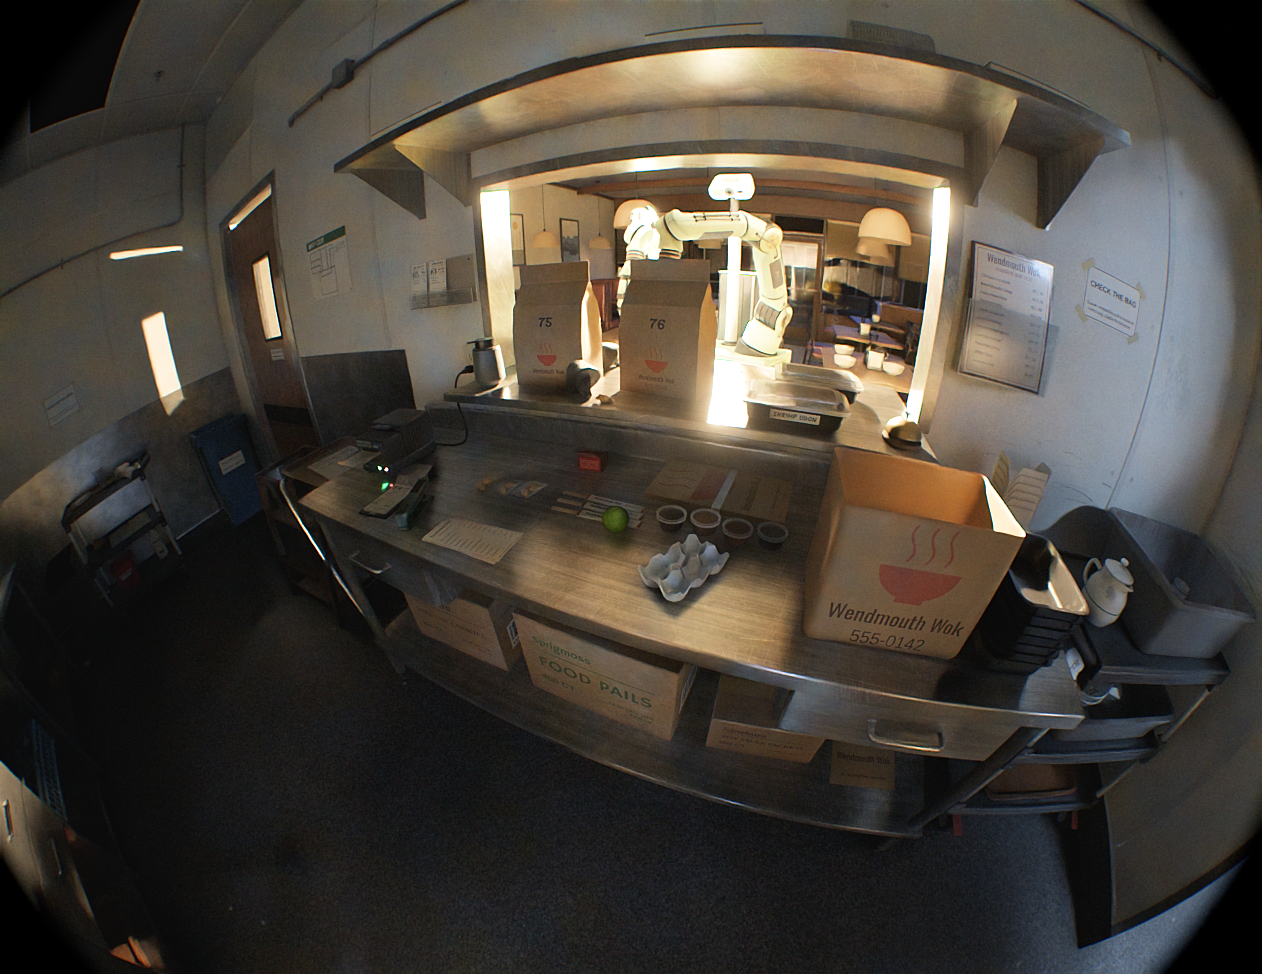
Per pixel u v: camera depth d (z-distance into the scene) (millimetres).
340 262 1305
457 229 1067
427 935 669
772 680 579
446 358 1328
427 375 1402
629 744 1056
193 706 1127
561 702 1178
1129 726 441
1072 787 644
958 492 585
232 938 403
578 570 776
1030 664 437
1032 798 699
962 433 810
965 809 761
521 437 1318
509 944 688
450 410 1390
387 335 1385
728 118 681
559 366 1027
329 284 1386
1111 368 535
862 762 927
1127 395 531
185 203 1380
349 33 734
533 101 627
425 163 819
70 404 1023
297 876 708
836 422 753
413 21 688
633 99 650
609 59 477
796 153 670
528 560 802
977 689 475
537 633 1052
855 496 663
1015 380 655
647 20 585
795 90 528
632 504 958
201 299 1815
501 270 1159
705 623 656
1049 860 564
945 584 483
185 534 2048
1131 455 573
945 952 479
